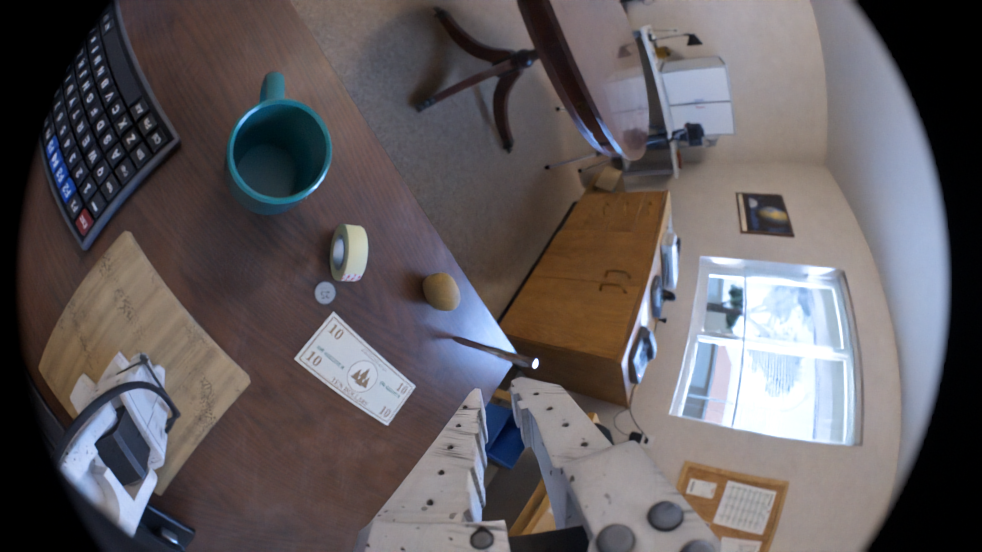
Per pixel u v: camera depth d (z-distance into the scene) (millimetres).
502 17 1429
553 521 924
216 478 187
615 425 1329
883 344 594
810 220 1384
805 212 1450
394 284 348
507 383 1776
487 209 1502
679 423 1162
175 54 121
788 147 1770
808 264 1225
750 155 2133
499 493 1322
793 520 514
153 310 146
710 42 1628
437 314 402
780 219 1557
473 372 466
